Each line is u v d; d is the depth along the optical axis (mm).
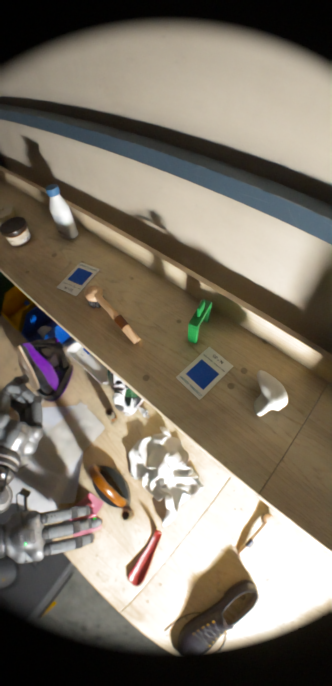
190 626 638
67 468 908
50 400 1030
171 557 764
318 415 419
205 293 519
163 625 663
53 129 507
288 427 412
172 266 533
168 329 514
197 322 453
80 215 648
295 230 371
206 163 358
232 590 689
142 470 889
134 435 963
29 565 1215
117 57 349
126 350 493
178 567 749
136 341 487
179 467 860
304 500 357
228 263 505
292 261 408
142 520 822
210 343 495
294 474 376
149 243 635
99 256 627
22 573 1192
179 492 858
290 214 318
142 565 753
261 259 447
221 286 563
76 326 525
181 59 300
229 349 487
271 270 448
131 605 695
